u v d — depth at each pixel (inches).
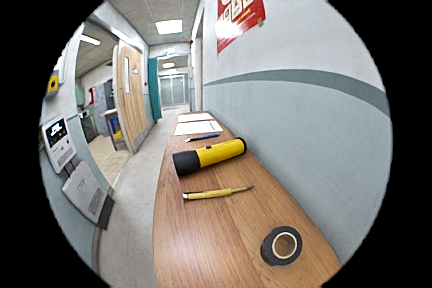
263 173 8.92
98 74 62.02
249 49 8.58
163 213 5.40
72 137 12.28
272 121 8.25
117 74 36.56
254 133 11.22
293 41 3.73
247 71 10.18
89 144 71.86
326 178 3.65
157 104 111.50
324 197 3.54
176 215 5.43
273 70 6.68
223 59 15.70
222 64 16.58
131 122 61.19
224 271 2.49
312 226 3.53
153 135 92.95
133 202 31.89
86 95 63.70
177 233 4.36
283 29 3.81
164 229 4.43
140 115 77.53
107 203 23.47
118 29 18.77
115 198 30.28
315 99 4.04
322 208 3.46
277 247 3.24
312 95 4.17
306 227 3.68
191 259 3.06
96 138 87.86
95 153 57.90
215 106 24.91
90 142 76.72
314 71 3.44
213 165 10.06
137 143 69.34
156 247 3.26
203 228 4.83
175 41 83.53
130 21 23.15
